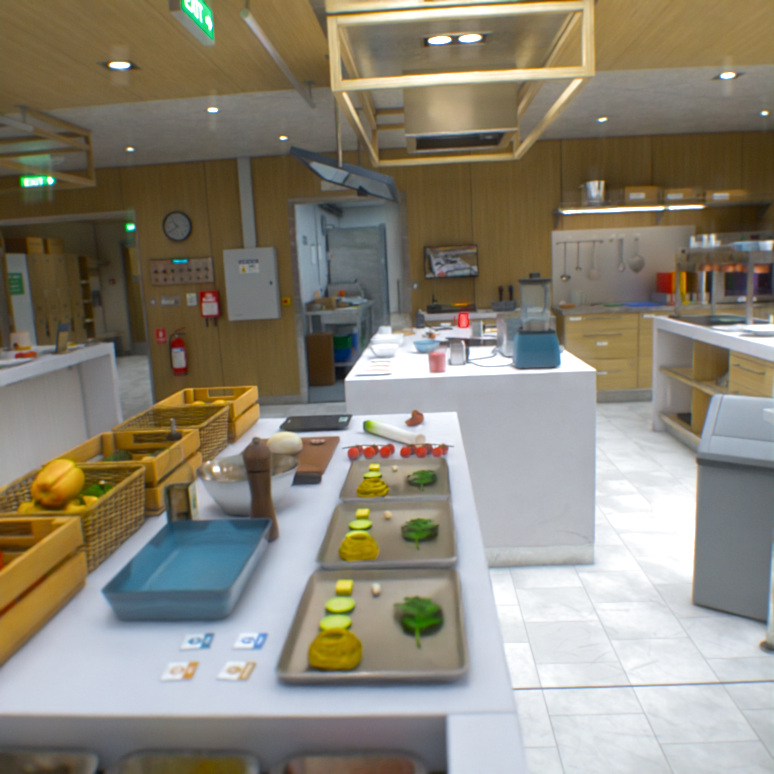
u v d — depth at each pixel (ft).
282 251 24.069
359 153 15.685
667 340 18.170
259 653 3.104
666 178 22.923
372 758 2.622
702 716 7.109
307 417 7.724
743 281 22.709
